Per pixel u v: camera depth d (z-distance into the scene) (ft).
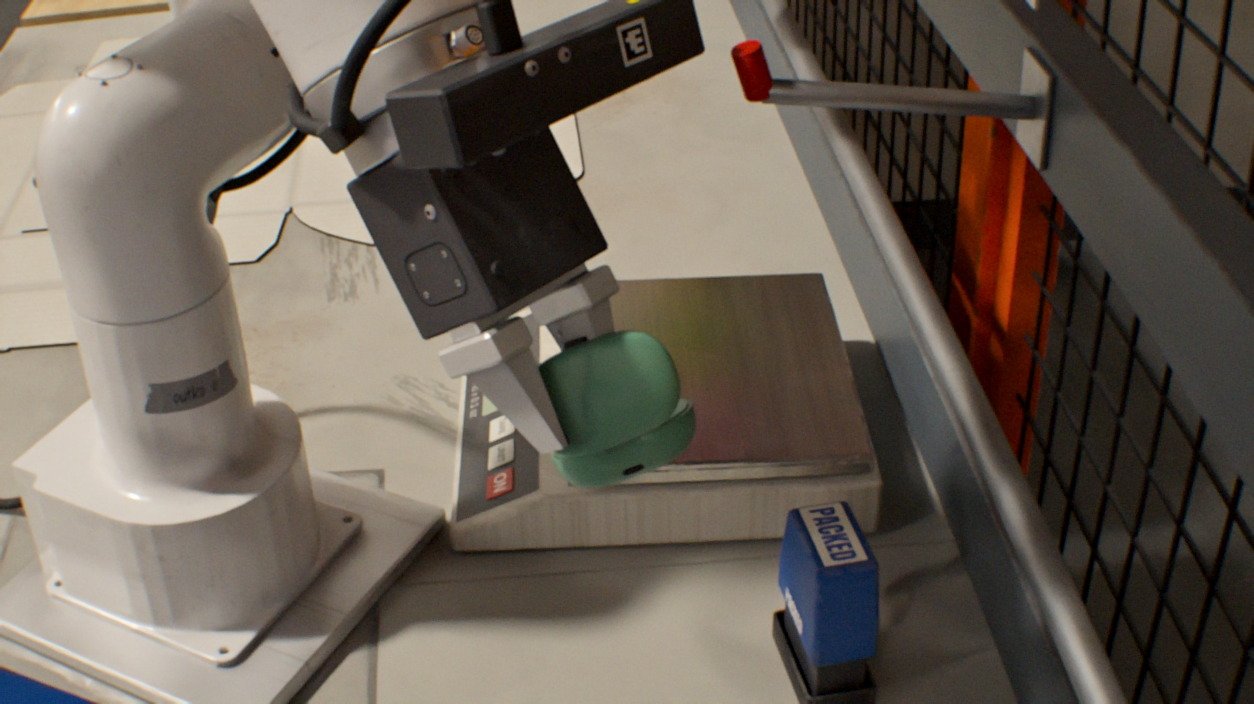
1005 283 3.473
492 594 2.689
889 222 3.009
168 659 2.504
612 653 2.561
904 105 1.918
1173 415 2.672
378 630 2.617
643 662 2.542
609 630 2.607
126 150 2.151
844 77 5.200
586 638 2.593
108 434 2.440
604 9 1.802
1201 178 1.608
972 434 2.458
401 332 3.395
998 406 3.609
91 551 2.504
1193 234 1.512
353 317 3.452
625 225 3.766
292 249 3.717
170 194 2.211
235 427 2.482
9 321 3.467
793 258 3.616
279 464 2.534
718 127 4.211
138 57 2.227
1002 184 3.397
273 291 3.556
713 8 4.962
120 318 2.283
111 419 2.410
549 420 1.925
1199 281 1.504
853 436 2.736
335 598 2.628
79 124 2.134
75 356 3.352
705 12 4.933
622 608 2.652
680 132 4.190
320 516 2.786
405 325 3.418
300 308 3.490
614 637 2.593
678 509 2.718
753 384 2.877
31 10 5.262
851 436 2.736
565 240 1.923
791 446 2.717
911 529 2.801
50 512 2.502
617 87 1.753
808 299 3.118
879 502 2.731
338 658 2.560
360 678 2.521
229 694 2.437
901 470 2.946
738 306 3.102
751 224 3.755
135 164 2.161
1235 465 1.446
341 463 3.009
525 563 2.755
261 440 2.568
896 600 2.645
